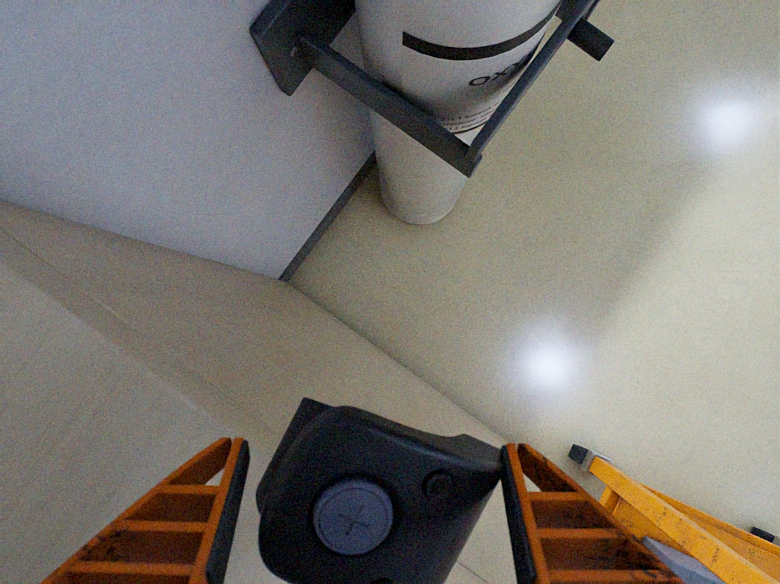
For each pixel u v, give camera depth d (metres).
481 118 0.526
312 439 0.124
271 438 0.256
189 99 0.420
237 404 0.271
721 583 0.808
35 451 0.233
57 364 0.233
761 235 1.129
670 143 1.131
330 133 0.772
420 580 0.131
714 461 1.127
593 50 0.452
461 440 0.144
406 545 0.128
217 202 0.591
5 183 0.313
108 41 0.311
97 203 0.404
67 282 0.265
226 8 0.386
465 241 1.132
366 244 1.133
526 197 1.132
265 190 0.695
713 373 1.128
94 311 0.254
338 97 0.705
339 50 0.608
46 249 0.289
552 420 1.129
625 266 1.130
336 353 0.656
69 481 0.233
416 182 0.766
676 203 1.130
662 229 1.130
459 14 0.328
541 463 0.140
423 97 0.464
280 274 1.068
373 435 0.125
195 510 0.131
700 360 1.128
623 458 1.128
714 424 1.127
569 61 1.133
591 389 1.129
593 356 1.129
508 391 1.130
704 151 1.130
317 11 0.474
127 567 0.112
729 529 0.925
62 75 0.298
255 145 0.581
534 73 0.427
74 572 0.111
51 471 0.233
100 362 0.233
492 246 1.132
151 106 0.385
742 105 1.130
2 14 0.245
